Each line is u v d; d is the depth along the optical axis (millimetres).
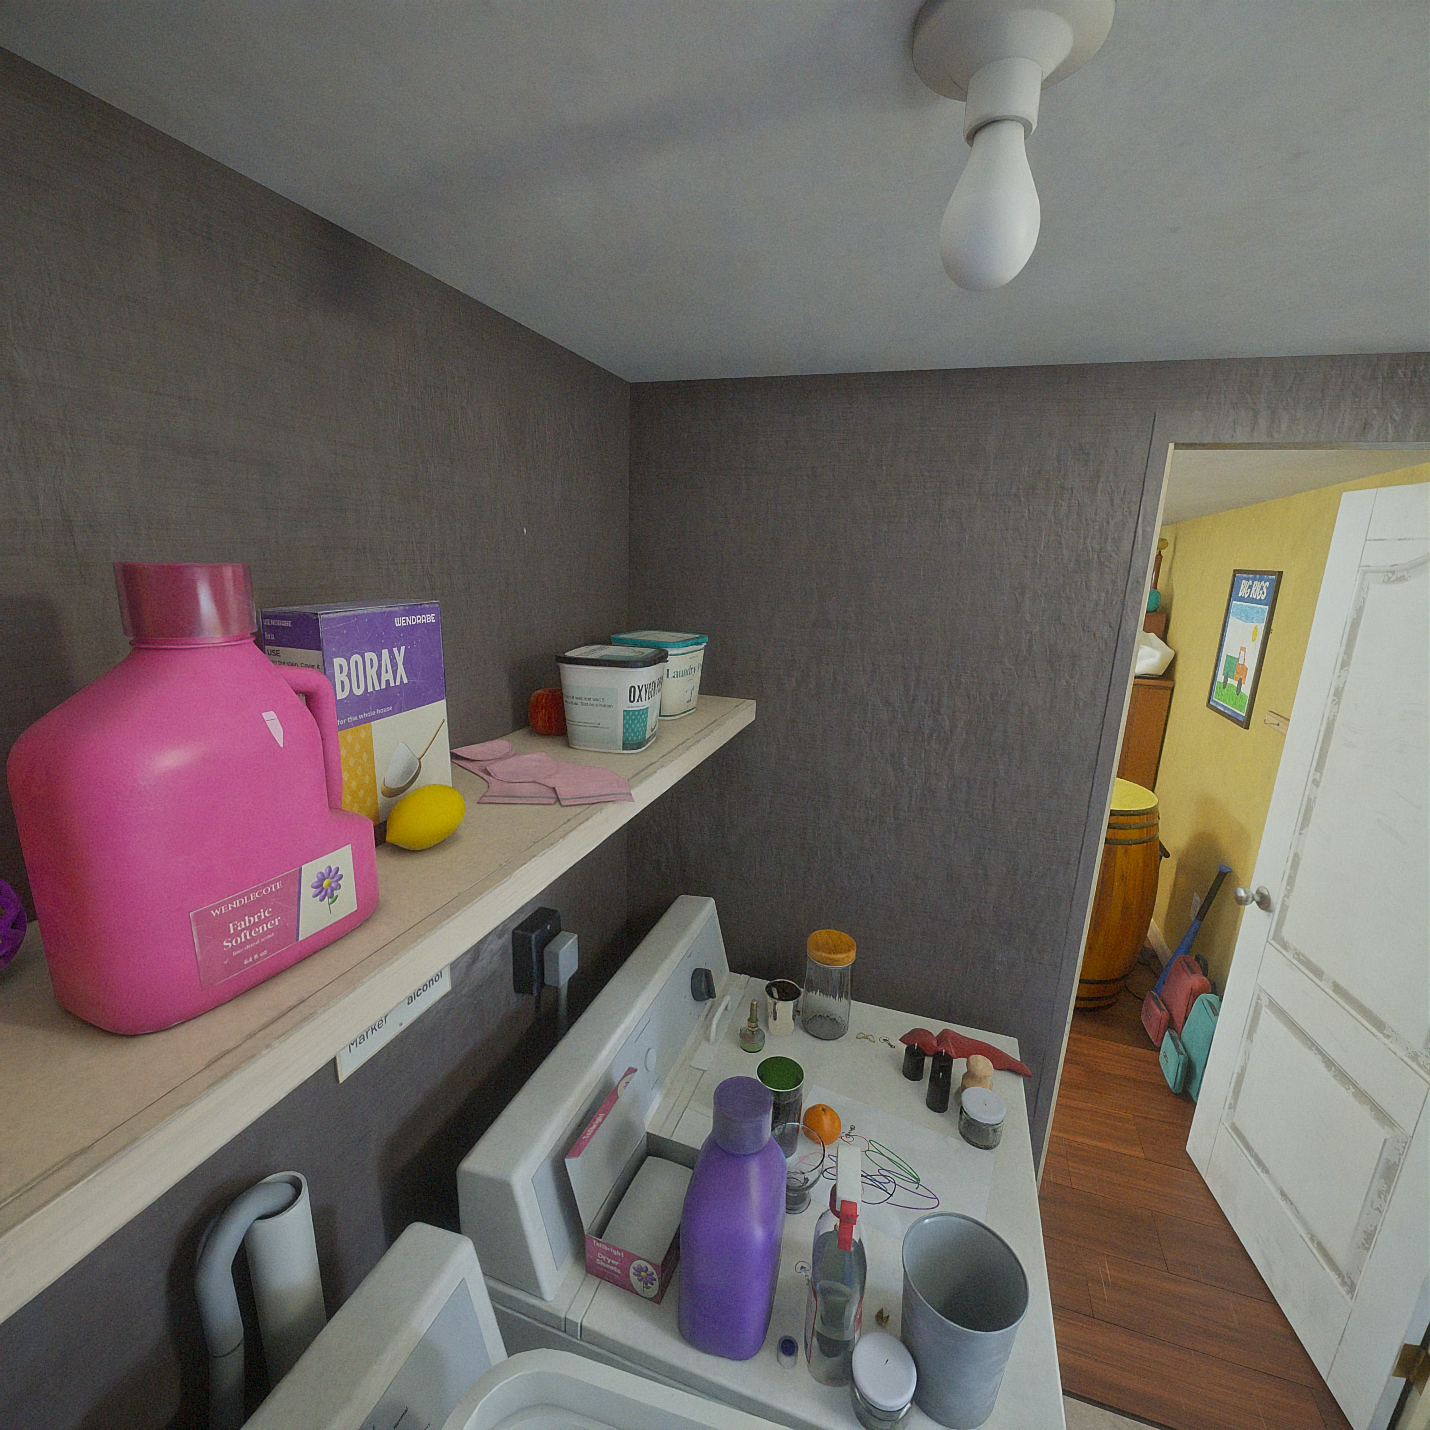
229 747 415
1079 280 771
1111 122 491
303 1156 786
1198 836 2964
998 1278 758
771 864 1457
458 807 669
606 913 1499
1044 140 516
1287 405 1019
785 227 674
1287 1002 1754
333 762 533
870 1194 980
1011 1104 1154
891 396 1193
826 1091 1168
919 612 1253
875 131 514
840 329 975
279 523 677
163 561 408
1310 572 2273
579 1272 860
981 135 411
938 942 1374
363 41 437
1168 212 613
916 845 1347
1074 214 625
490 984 1108
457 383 890
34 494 492
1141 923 2706
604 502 1294
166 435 571
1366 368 980
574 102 493
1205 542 3272
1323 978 1650
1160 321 889
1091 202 602
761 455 1286
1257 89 448
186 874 400
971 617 1226
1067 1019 1322
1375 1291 1420
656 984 1175
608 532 1322
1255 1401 1501
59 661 517
